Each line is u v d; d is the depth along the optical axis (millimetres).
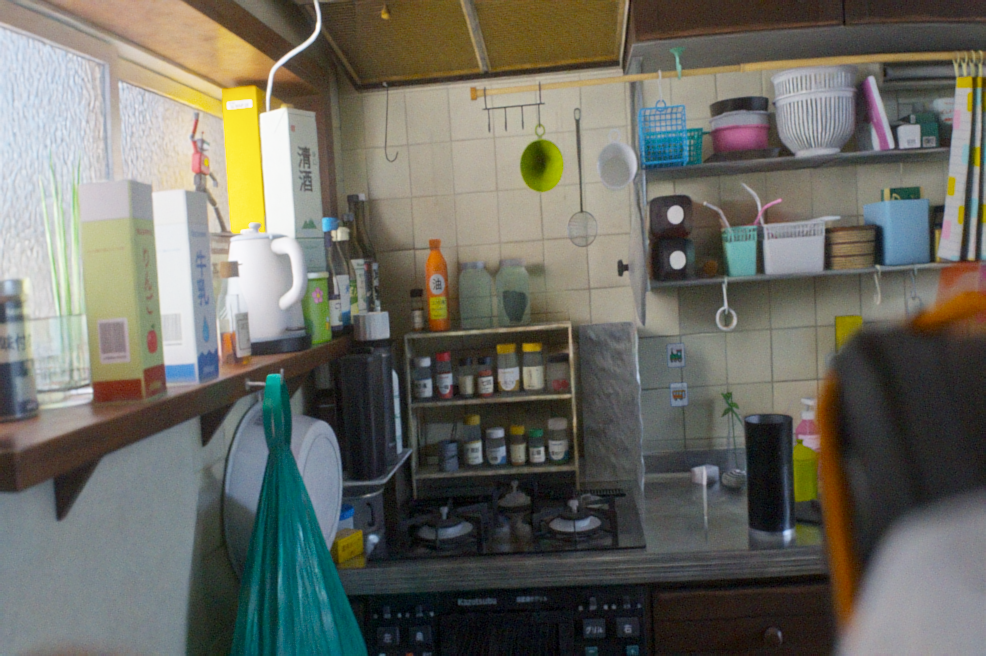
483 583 1611
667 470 2150
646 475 2154
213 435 1309
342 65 2002
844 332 2069
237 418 1440
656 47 1801
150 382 999
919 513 194
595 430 2145
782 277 1882
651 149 1862
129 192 966
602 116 2126
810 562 1560
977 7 1688
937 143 1828
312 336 1668
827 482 247
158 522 1149
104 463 1021
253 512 1374
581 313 2162
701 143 1910
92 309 972
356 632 1328
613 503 1833
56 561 902
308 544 1241
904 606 124
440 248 2096
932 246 1894
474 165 2160
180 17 1335
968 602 109
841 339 2071
